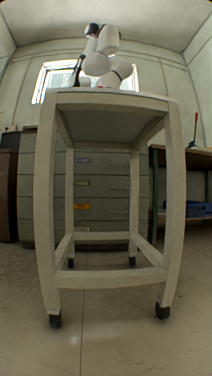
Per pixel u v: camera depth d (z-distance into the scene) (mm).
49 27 1205
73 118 476
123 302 462
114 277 334
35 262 744
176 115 348
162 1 641
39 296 459
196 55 1372
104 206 928
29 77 1497
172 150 348
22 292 460
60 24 1189
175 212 346
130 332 311
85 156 918
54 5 753
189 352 187
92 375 155
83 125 538
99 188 926
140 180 948
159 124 433
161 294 359
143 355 217
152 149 1025
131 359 208
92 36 520
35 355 189
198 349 186
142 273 347
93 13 1034
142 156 950
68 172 719
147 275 342
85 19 1151
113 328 332
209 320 284
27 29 1111
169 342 247
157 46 1664
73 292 517
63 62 1566
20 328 274
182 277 594
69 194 719
